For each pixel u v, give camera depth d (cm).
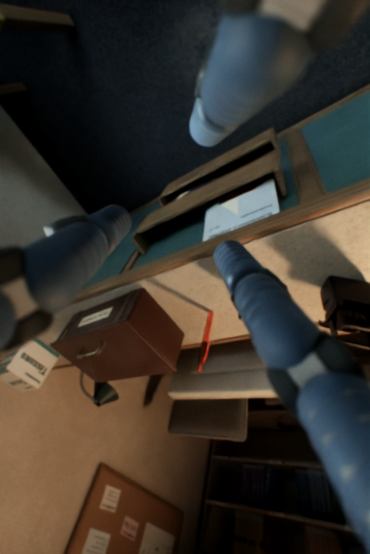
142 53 114.9
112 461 137.3
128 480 140.1
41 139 150.4
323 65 104.0
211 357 71.5
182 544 163.8
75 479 119.0
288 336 6.1
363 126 73.7
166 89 121.5
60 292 5.5
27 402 110.5
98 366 64.1
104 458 133.9
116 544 126.1
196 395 68.4
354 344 38.2
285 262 44.8
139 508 142.0
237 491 212.2
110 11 108.6
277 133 122.5
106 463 134.1
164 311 60.2
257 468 188.6
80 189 166.5
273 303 7.1
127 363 59.5
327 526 149.0
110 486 130.8
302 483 170.0
